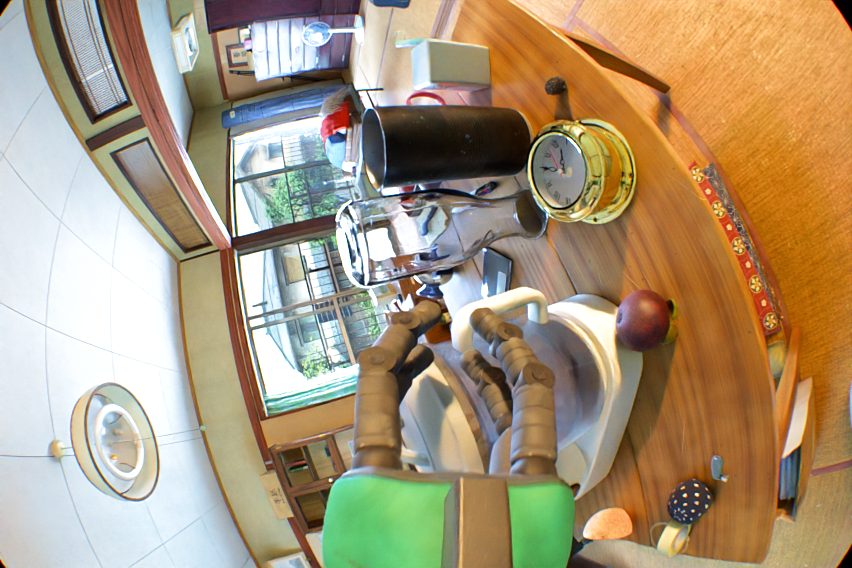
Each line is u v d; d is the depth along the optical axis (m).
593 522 0.298
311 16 2.421
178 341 2.206
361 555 0.068
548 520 0.072
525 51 0.296
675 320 0.229
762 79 0.270
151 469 0.765
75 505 0.413
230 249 2.745
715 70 0.392
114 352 1.206
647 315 0.213
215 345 2.393
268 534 1.872
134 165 1.377
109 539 0.490
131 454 0.726
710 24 0.318
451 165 0.326
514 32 0.296
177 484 1.346
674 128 0.602
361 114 2.330
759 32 0.191
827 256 0.241
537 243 0.401
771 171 0.361
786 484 0.204
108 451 0.593
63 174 0.776
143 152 1.344
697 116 0.516
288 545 1.876
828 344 0.243
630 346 0.231
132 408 0.826
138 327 1.574
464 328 0.239
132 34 0.622
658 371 0.254
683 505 0.180
